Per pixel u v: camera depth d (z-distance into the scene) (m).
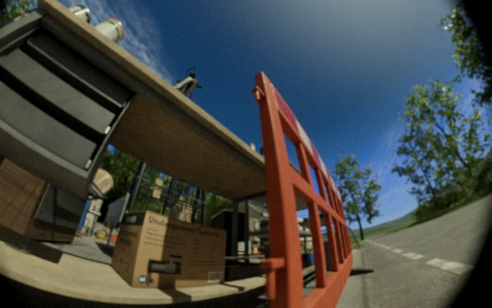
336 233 0.851
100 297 0.200
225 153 0.852
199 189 4.030
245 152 0.838
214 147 0.812
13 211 0.543
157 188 2.879
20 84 0.204
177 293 0.365
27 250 0.197
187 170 1.034
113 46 0.396
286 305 0.185
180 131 0.719
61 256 0.318
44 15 0.215
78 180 0.322
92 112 0.367
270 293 0.184
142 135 0.750
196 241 0.571
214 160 0.915
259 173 0.942
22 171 0.718
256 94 0.481
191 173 1.067
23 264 0.128
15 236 0.217
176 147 0.824
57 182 0.395
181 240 0.523
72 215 1.300
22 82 0.202
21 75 0.197
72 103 0.321
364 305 0.410
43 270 0.164
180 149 0.839
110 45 0.387
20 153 0.235
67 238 1.205
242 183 1.167
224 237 0.696
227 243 1.966
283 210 0.290
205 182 1.180
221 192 1.342
